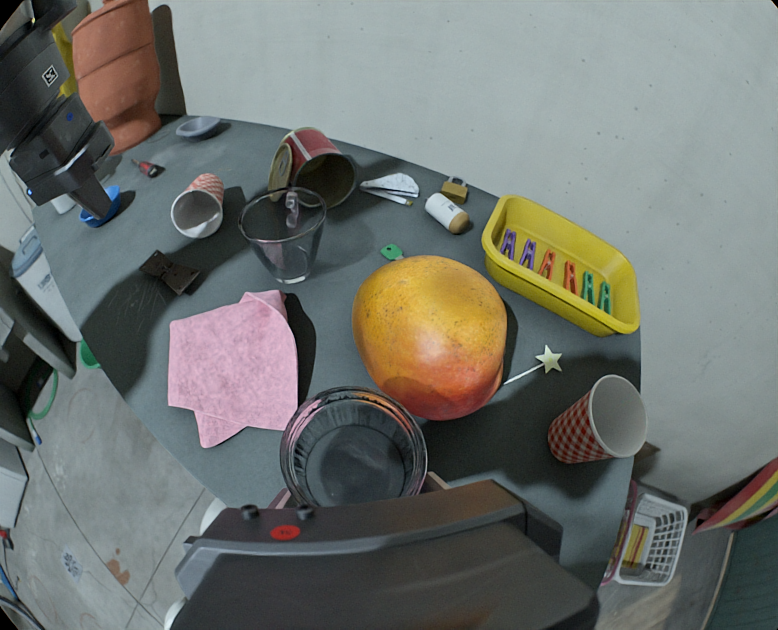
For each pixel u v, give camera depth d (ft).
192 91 1.857
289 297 1.066
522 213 1.393
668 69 0.608
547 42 0.851
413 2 0.928
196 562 0.169
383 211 1.390
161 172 1.486
